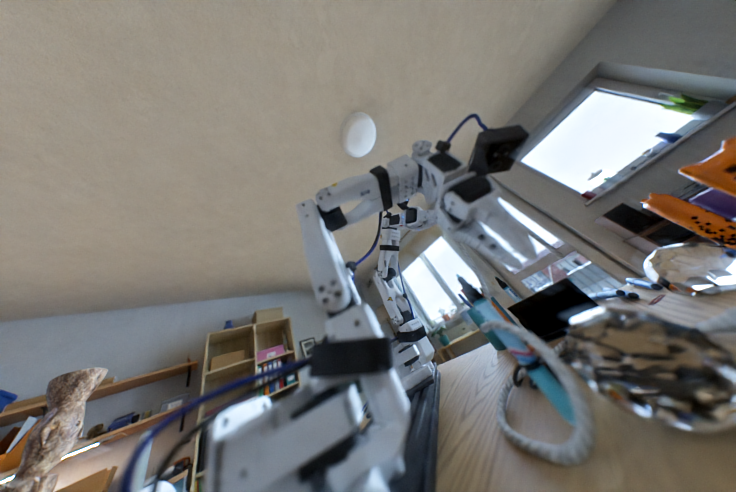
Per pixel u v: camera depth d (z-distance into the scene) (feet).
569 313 0.948
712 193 0.582
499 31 4.890
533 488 0.344
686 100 4.772
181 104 3.437
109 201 4.039
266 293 9.540
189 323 7.099
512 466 0.408
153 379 5.523
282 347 7.464
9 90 2.635
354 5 3.445
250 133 4.217
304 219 0.622
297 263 8.750
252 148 4.455
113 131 3.328
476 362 1.317
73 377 0.889
